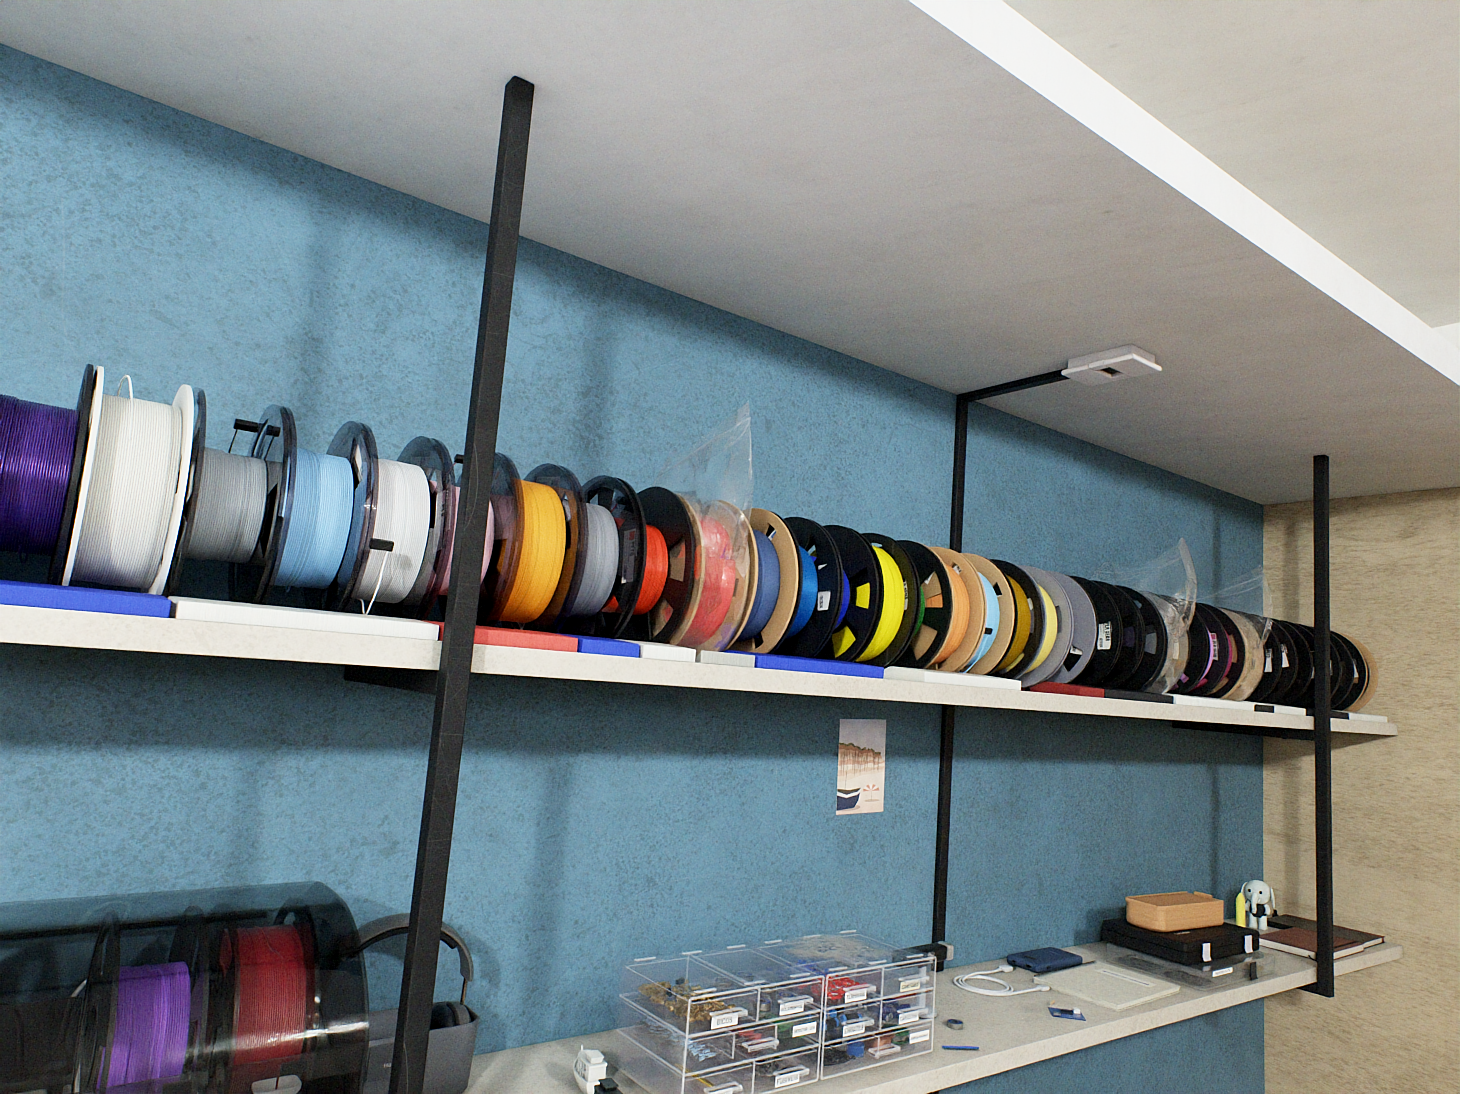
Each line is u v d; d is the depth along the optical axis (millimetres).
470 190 1131
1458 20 1024
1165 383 1614
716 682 1031
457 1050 1023
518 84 903
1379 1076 2119
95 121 965
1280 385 1584
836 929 1501
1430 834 2103
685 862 1338
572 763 1241
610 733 1277
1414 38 1054
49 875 907
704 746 1369
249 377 1035
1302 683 1978
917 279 1280
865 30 806
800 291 1347
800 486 1510
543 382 1247
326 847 1054
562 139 1006
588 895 1244
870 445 1611
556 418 1256
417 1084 794
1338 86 1140
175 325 996
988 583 1420
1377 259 1551
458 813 1146
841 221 1136
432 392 1156
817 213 1122
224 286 1026
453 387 1173
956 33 802
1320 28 1048
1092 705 1457
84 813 925
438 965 1121
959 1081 1227
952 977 1595
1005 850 1764
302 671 1050
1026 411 1827
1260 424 1801
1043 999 1518
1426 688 2145
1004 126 925
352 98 963
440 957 1123
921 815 1634
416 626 842
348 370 1098
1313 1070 2219
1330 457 1990
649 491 1138
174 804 970
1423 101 1157
